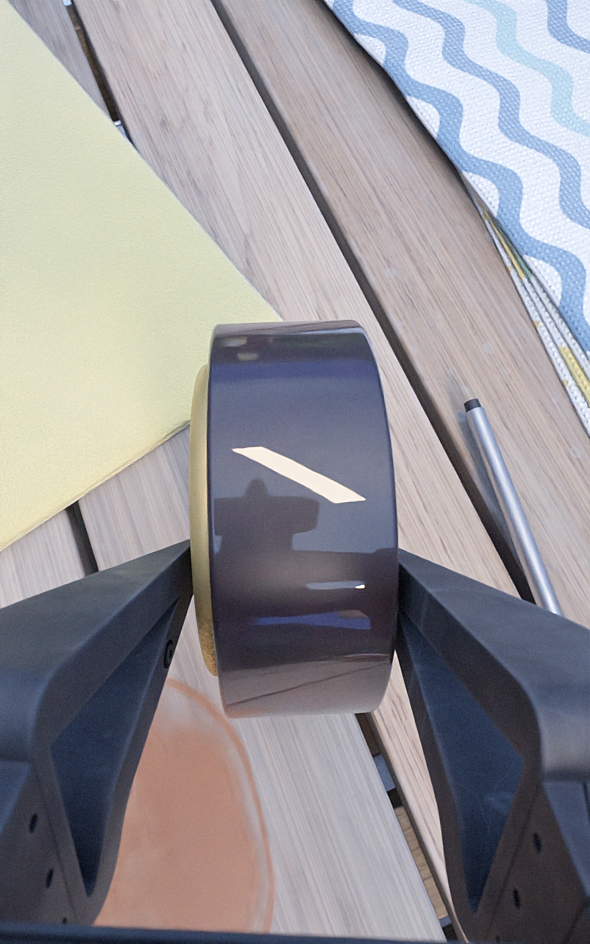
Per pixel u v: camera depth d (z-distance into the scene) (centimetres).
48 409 27.2
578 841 6.1
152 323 28.7
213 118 33.5
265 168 32.4
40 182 31.4
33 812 6.9
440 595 10.2
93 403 27.2
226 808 22.5
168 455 27.1
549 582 23.9
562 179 30.7
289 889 21.7
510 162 30.7
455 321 29.5
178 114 33.6
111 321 28.8
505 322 29.5
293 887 21.7
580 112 32.8
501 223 29.6
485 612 9.4
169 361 27.9
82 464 26.2
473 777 9.8
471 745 10.2
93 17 36.0
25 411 27.2
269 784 22.8
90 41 35.7
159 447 27.2
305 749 23.2
